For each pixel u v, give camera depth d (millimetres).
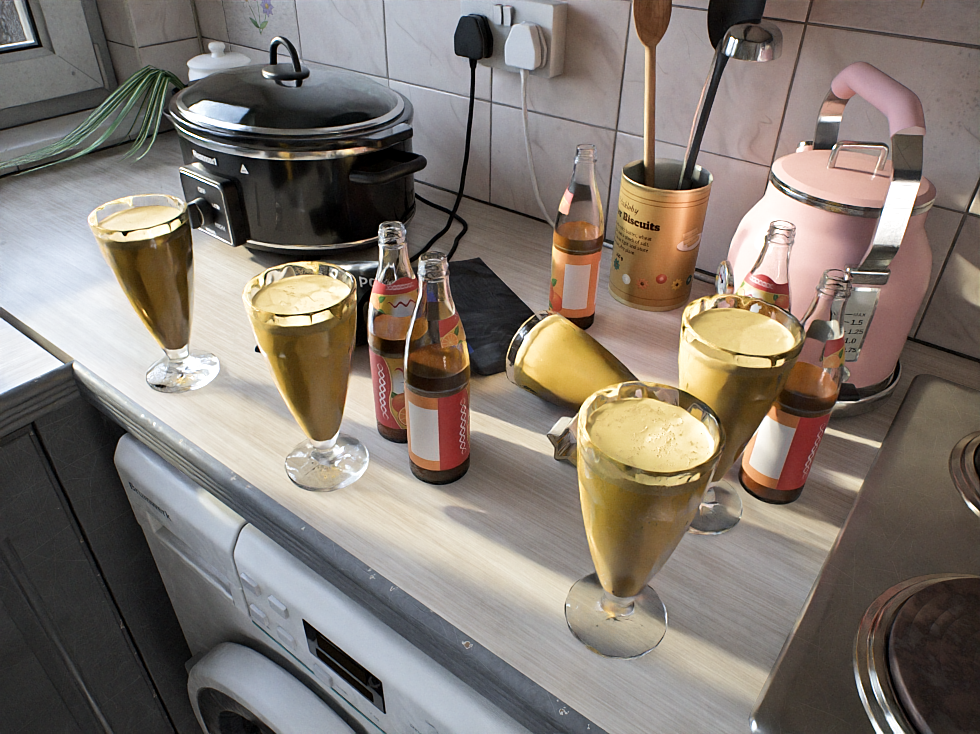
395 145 904
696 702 465
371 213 918
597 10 870
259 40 1271
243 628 762
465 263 950
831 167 652
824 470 644
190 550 776
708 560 560
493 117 1037
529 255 980
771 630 509
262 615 683
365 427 684
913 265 632
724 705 464
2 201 1109
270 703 692
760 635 506
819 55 746
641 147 917
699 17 802
